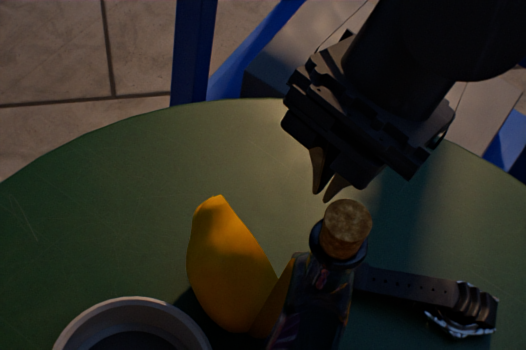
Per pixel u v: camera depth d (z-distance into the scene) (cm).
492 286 67.8
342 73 47.7
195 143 71.3
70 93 158.5
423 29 38.0
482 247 69.5
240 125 72.7
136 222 67.2
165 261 65.9
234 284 57.8
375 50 46.2
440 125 49.0
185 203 68.5
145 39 166.4
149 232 66.9
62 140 153.4
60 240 65.8
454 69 38.4
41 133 153.7
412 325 65.5
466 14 37.3
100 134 70.8
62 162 69.1
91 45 164.3
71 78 160.1
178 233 67.1
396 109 46.8
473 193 71.9
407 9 37.7
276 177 70.6
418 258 68.3
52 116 155.6
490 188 72.3
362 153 45.9
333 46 49.9
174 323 60.9
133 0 170.8
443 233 69.7
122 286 64.5
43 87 158.5
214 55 166.3
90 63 162.2
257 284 57.6
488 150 135.0
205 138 71.7
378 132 45.8
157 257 65.9
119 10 169.2
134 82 161.2
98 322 60.7
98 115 156.8
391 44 45.5
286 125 47.1
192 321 60.0
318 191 57.5
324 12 131.7
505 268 68.7
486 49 37.7
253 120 73.1
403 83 46.0
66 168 68.9
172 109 72.7
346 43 51.1
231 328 59.9
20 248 65.1
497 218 70.9
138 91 160.3
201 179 69.7
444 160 73.2
